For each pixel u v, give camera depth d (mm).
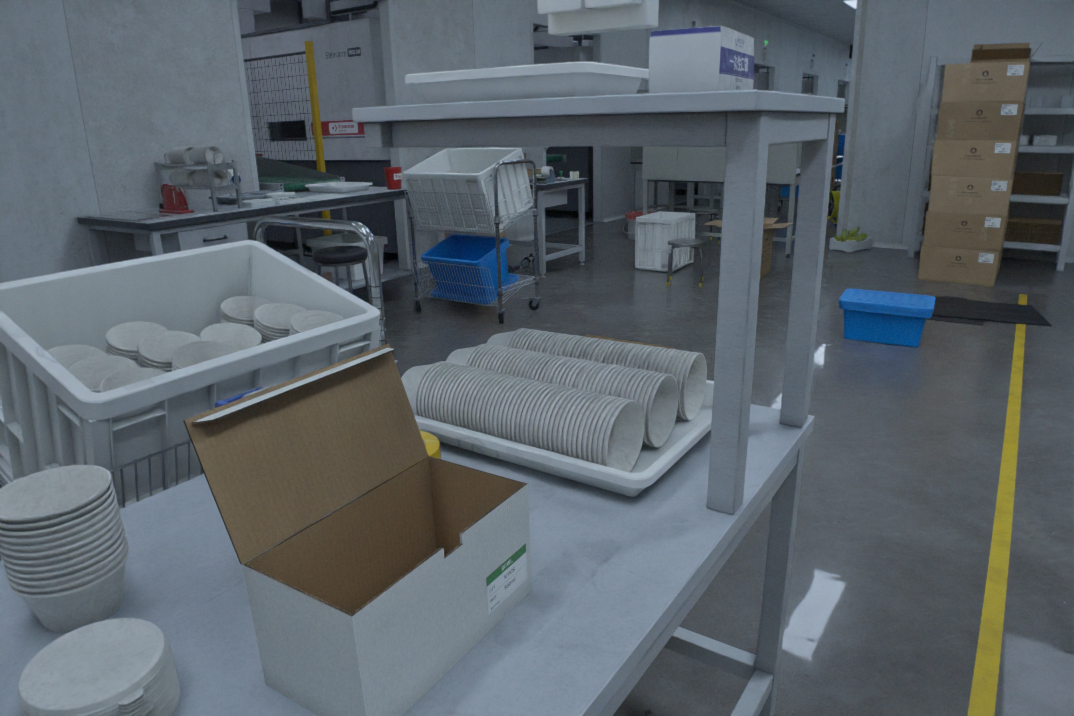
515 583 788
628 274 5960
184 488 1072
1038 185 5801
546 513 985
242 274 1712
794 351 1203
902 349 3894
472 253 4892
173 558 893
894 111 6625
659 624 776
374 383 806
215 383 1233
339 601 753
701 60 921
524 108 940
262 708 656
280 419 702
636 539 917
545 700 661
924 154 6129
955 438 2798
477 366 1278
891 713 1501
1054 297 4946
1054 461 2581
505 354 1274
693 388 1313
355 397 781
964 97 5063
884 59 6551
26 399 1232
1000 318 4417
